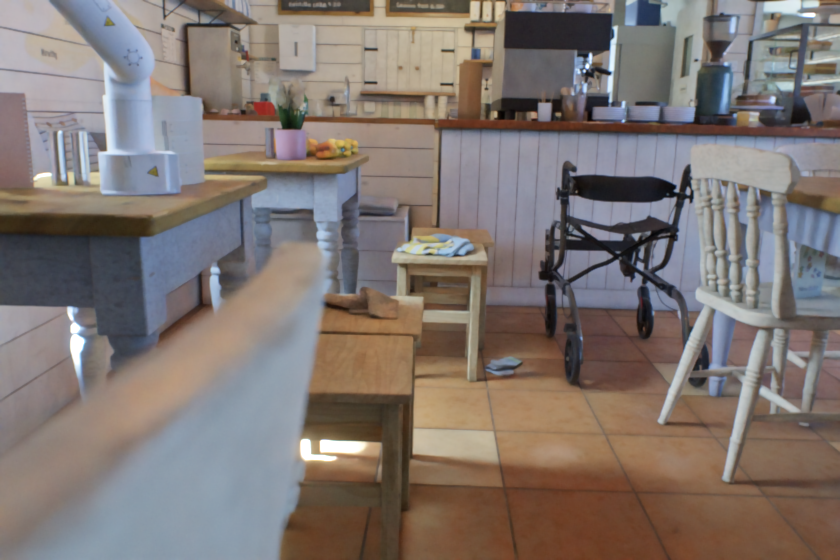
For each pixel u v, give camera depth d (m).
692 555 1.478
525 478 1.789
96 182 1.508
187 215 1.177
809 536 1.554
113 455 0.081
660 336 3.026
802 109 3.765
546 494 1.714
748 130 3.197
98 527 0.075
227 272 1.711
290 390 0.162
